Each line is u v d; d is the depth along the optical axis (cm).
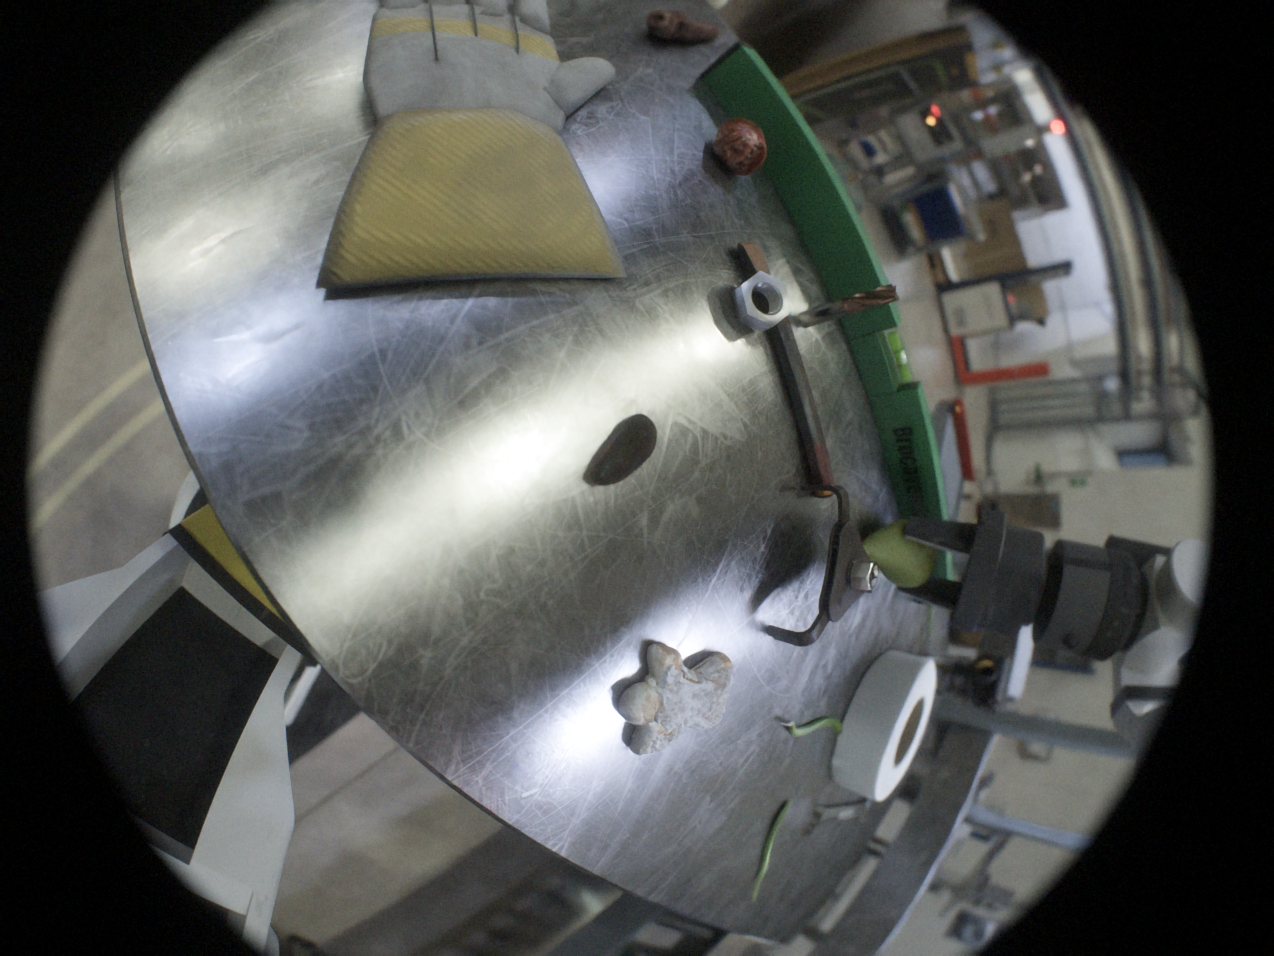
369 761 71.6
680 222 20.4
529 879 89.8
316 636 10.9
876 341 28.5
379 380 12.5
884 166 225.5
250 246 9.3
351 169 11.1
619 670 17.5
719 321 21.5
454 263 12.7
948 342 361.1
